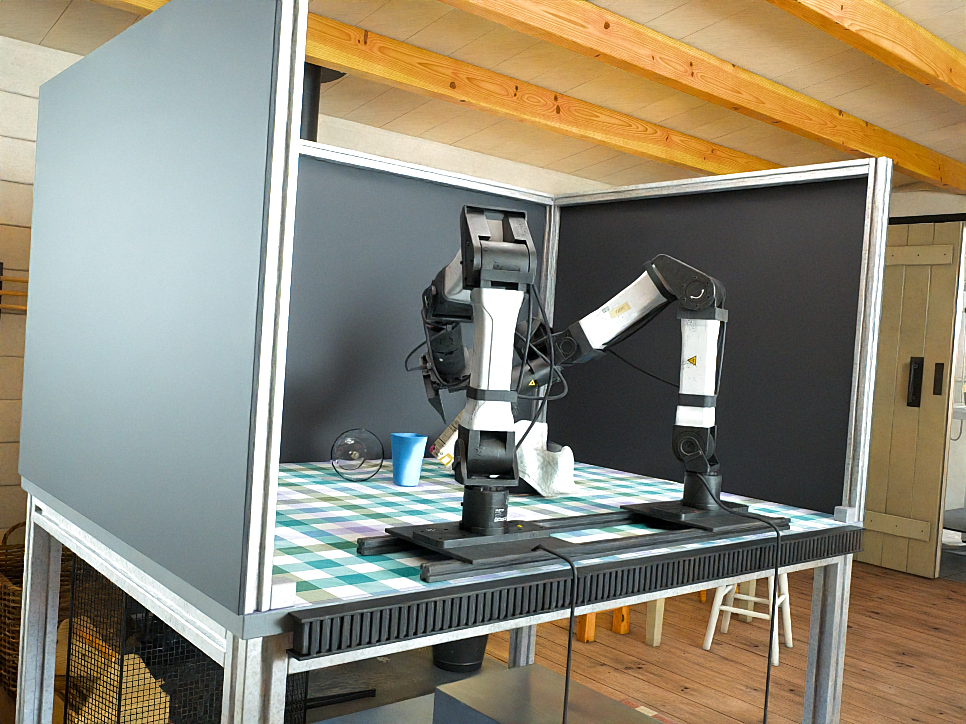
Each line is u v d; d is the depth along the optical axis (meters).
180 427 1.056
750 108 3.396
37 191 1.595
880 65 3.381
